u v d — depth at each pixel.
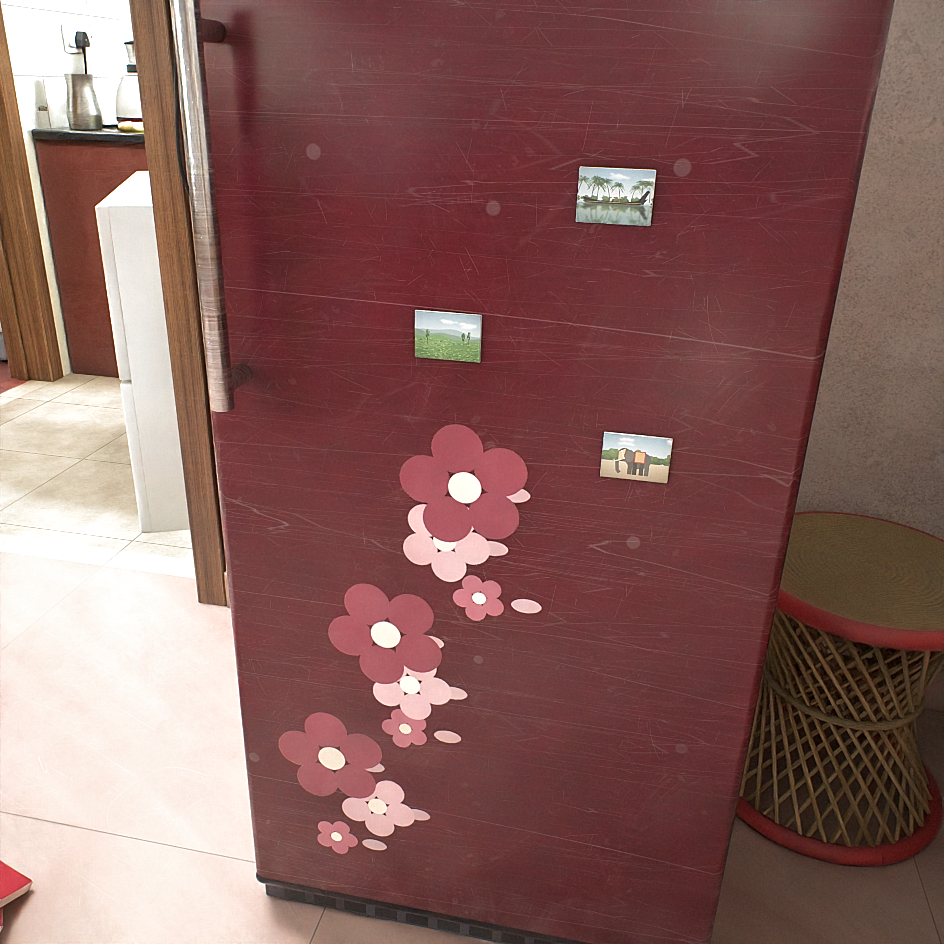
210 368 0.794
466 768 0.996
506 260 0.762
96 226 2.959
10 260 2.950
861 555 1.276
